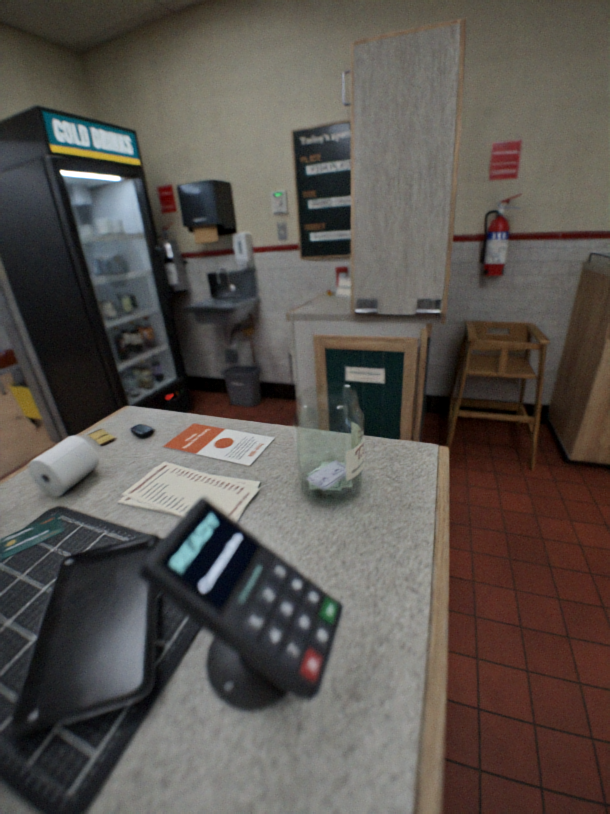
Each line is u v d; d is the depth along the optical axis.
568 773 0.799
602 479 1.794
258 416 2.745
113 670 0.324
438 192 1.389
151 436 0.757
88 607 0.387
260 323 2.769
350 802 0.236
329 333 1.810
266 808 0.235
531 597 1.255
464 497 1.770
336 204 2.190
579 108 1.605
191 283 2.830
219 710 0.296
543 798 0.763
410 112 1.322
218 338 2.971
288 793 0.243
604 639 1.087
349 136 2.004
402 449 0.647
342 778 0.249
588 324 1.766
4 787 0.243
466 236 2.028
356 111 1.385
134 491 0.580
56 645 0.347
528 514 1.627
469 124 1.796
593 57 1.499
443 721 0.278
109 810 0.234
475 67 1.679
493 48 1.619
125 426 0.808
